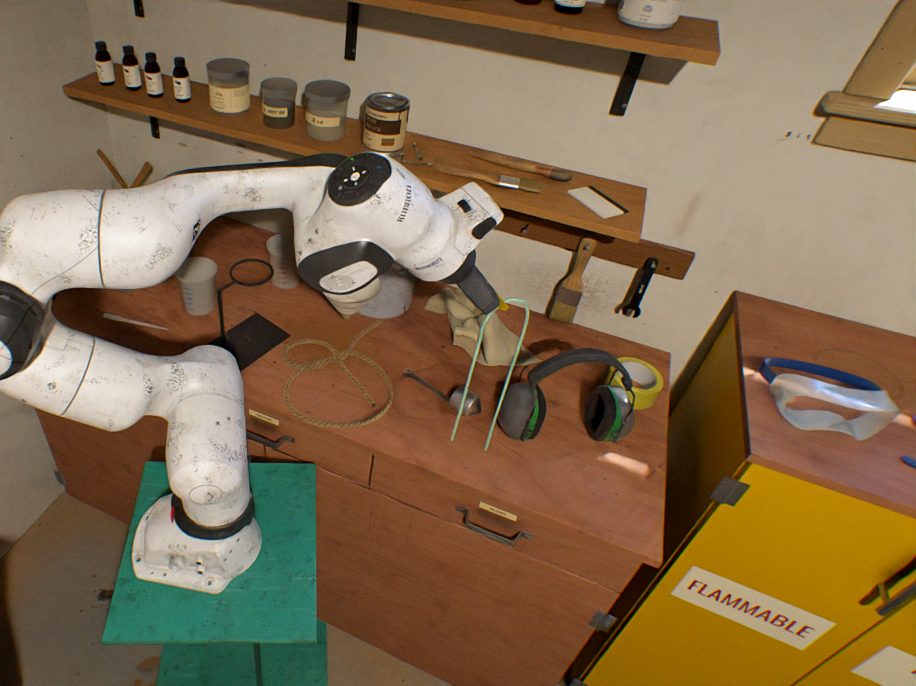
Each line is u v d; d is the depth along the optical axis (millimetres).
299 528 1147
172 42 1512
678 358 1426
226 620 1014
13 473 1821
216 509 958
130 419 812
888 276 1157
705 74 1094
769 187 1152
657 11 946
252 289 1509
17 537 1925
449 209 731
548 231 1352
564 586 1186
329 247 694
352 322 1436
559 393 1299
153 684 1644
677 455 1353
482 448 1179
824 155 1090
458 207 744
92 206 652
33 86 1480
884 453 966
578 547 1106
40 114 1523
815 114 1063
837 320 1213
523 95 1241
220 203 755
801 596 1089
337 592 1587
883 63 981
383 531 1338
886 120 994
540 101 1234
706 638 1253
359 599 1559
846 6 973
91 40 1601
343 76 1378
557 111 1231
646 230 1291
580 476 1141
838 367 1110
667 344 1418
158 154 1738
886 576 994
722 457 1098
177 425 846
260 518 1158
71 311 1412
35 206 645
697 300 1330
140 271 670
